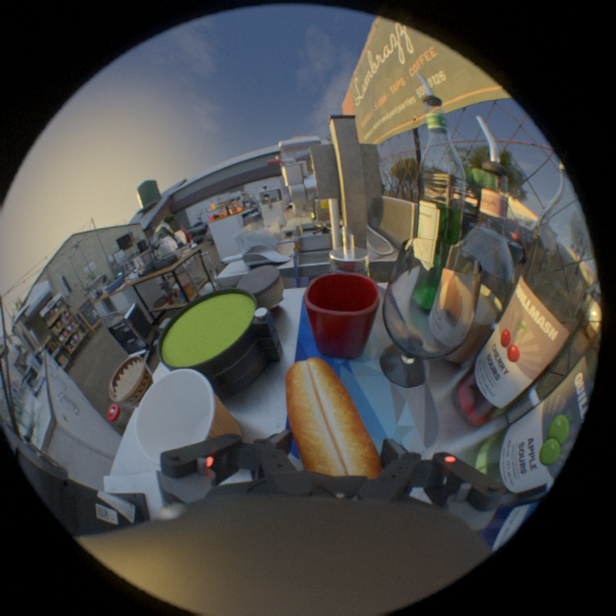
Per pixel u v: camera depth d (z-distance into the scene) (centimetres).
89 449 20.7
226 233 285.0
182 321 23.9
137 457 12.6
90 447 21.6
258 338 20.7
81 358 188.3
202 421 16.8
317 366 15.2
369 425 14.2
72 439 15.5
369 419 14.7
